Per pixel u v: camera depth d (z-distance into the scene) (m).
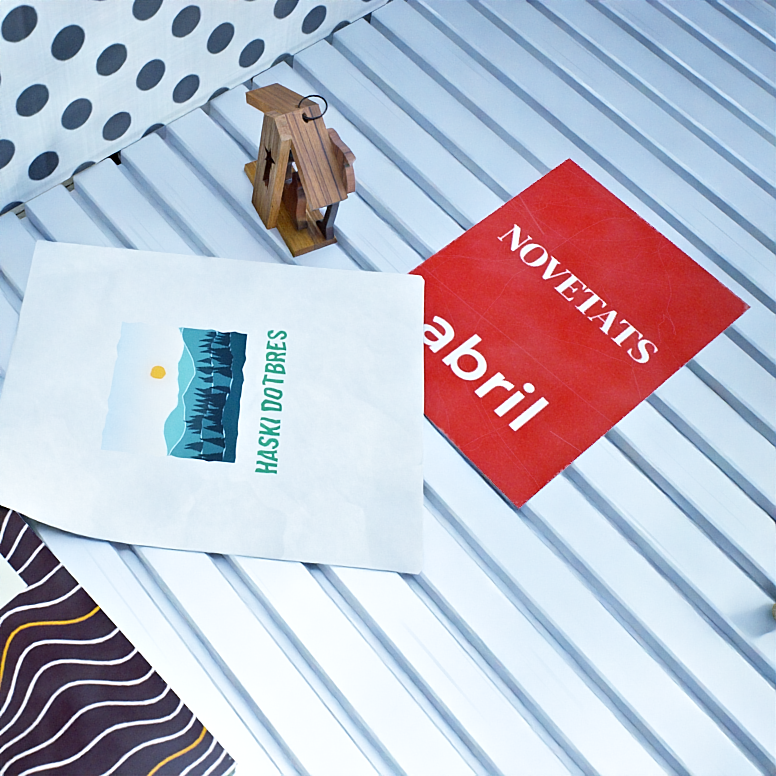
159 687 0.495
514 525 0.566
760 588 0.566
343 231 0.660
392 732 0.509
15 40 0.560
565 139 0.706
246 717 0.522
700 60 0.749
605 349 0.621
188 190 0.672
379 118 0.709
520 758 0.506
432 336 0.621
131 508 0.560
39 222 0.655
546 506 0.572
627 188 0.699
